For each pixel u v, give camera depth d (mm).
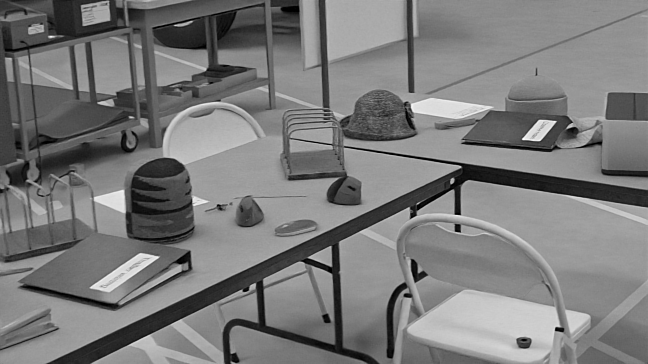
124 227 2980
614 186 3159
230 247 2802
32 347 2285
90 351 2296
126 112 6710
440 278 2940
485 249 2756
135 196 2810
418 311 3106
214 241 2849
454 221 2772
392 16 5837
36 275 2612
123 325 2373
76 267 2628
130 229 2853
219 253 2765
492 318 3065
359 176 3337
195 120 4047
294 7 11589
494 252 2748
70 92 8229
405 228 2892
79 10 6113
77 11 6102
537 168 3342
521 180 3363
